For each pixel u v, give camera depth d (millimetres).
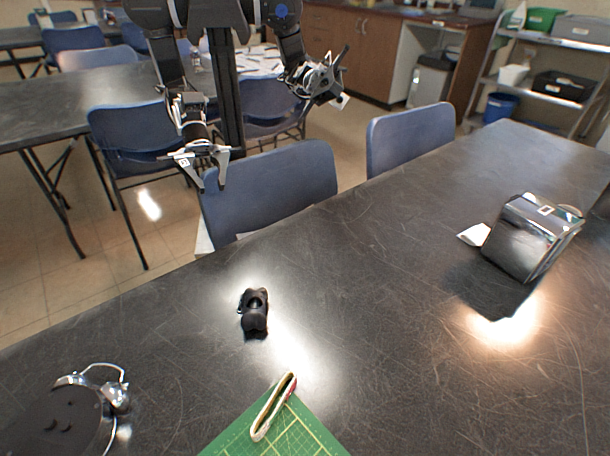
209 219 835
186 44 2164
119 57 1972
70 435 394
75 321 574
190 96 613
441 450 429
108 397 432
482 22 2458
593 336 561
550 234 566
